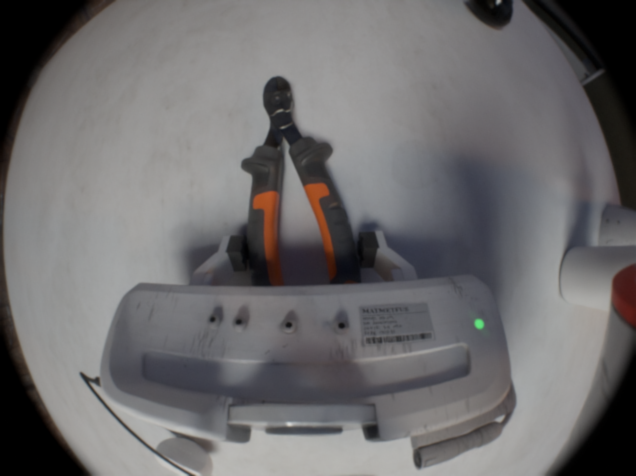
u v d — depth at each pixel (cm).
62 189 17.9
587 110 18.4
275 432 7.1
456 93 18.1
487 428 6.8
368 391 8.1
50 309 17.3
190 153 17.9
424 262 17.6
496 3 14.0
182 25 18.6
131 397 6.0
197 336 9.3
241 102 18.1
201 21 18.5
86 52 18.8
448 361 8.7
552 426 16.6
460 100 18.1
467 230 17.7
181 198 17.8
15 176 18.1
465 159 17.9
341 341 9.5
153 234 17.7
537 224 17.7
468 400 7.1
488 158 17.9
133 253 17.6
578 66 52.9
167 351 8.6
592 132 18.2
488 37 18.5
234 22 18.5
